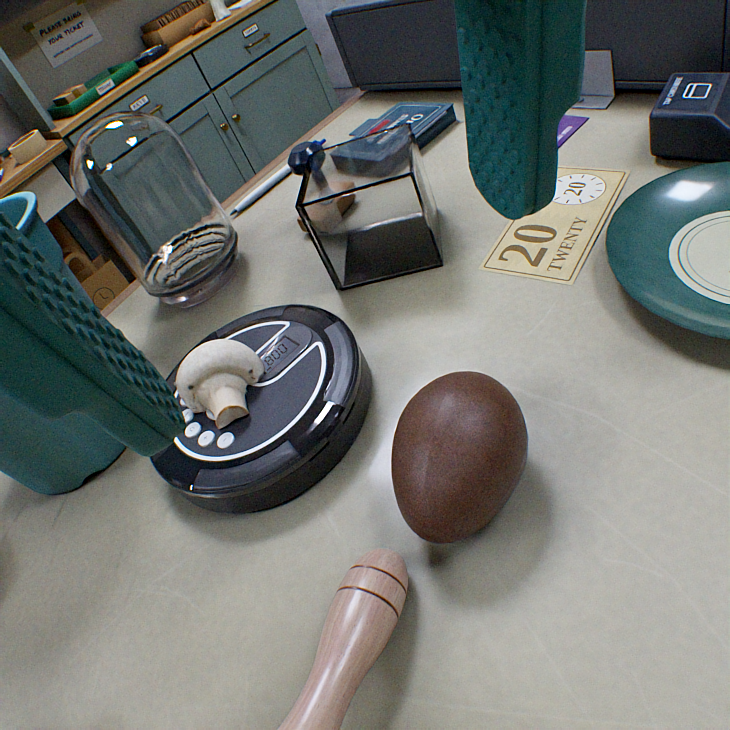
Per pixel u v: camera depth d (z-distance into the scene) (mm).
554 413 272
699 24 373
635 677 182
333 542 266
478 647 210
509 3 81
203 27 1746
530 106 94
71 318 83
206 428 310
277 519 287
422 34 541
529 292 335
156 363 423
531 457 260
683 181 335
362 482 285
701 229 314
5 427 300
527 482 252
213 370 305
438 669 209
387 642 224
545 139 103
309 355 322
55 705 251
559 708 184
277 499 286
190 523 304
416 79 592
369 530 264
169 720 228
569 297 321
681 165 368
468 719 192
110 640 268
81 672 259
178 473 293
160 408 103
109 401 91
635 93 457
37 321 73
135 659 256
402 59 582
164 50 1665
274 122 2006
